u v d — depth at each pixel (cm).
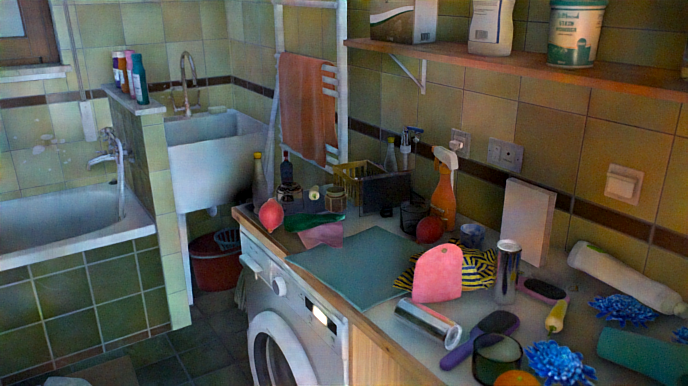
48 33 259.9
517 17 135.5
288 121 226.8
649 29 109.5
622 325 107.2
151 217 247.1
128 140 250.8
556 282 123.6
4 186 261.2
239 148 259.8
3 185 260.8
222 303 278.1
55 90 260.5
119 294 236.8
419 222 140.4
